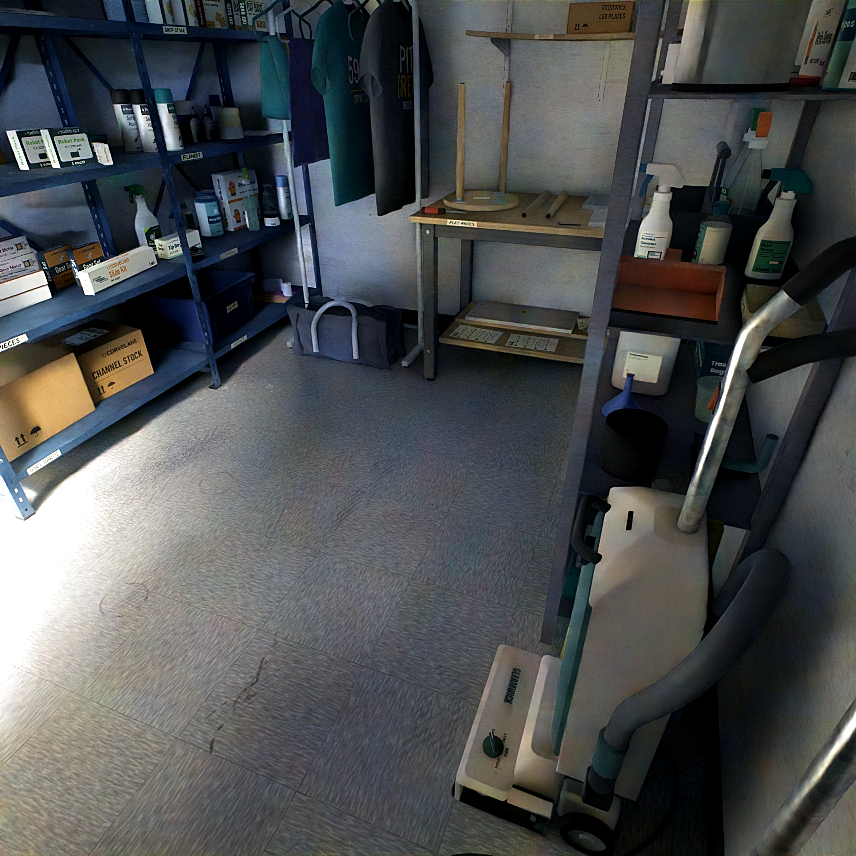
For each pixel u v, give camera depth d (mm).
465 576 1638
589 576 840
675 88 851
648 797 1143
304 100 2402
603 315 964
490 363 2803
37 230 2159
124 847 1078
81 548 1746
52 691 1347
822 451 900
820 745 708
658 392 1489
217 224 2688
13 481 1794
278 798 1146
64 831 1101
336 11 2134
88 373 2117
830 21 975
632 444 1145
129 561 1699
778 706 868
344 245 3096
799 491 968
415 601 1563
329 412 2419
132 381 2300
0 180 1668
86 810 1132
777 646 923
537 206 2300
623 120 812
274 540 1768
